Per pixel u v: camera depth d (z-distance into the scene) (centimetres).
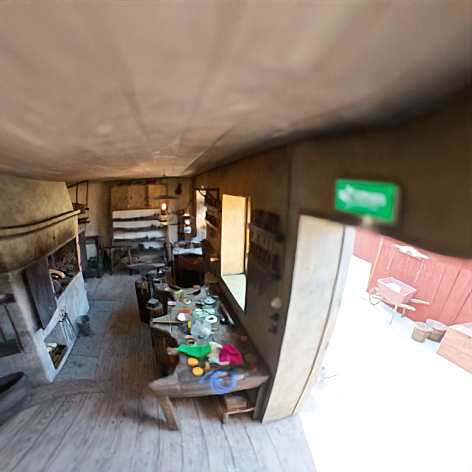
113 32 27.7
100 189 525.3
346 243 131.7
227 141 129.8
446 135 42.0
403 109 44.3
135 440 144.0
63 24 28.5
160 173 414.3
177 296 286.3
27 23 30.0
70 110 50.1
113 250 566.1
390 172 58.7
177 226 614.0
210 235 349.8
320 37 26.8
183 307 260.0
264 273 158.7
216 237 331.0
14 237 154.0
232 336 210.0
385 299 363.1
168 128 93.6
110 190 535.4
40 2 27.2
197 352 181.7
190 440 149.5
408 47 29.7
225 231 293.5
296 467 131.6
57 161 119.2
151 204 549.8
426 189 46.2
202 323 228.2
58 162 123.2
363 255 737.0
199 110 70.2
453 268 262.0
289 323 137.2
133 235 586.4
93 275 507.8
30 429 154.1
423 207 47.8
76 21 27.6
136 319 359.6
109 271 563.1
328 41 27.4
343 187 80.1
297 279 129.5
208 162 248.4
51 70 36.5
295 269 127.2
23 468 137.6
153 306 273.8
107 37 28.5
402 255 365.8
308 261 128.3
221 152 174.6
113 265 551.5
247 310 212.9
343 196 80.9
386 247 414.3
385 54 30.0
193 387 143.5
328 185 95.6
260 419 179.3
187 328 219.2
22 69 38.1
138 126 82.5
